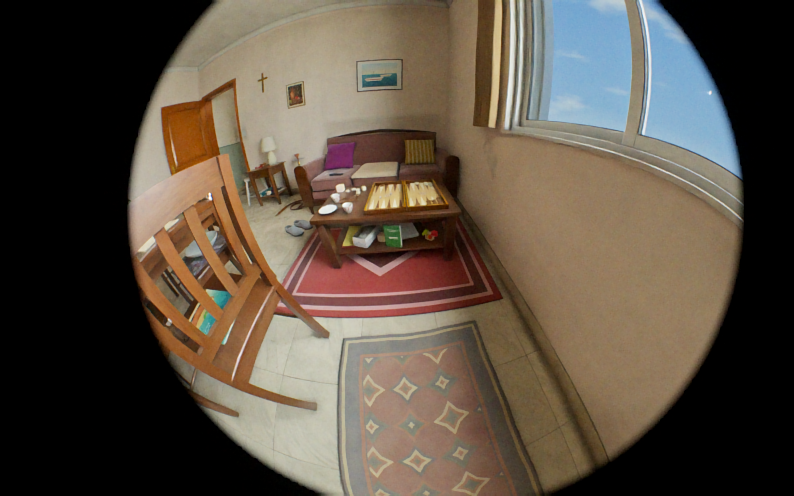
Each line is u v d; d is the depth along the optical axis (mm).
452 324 792
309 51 1393
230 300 235
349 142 2021
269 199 2125
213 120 1389
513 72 758
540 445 221
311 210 1722
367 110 2009
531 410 374
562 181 567
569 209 544
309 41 1313
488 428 337
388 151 2166
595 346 356
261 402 249
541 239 707
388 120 2133
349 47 1516
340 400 400
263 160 1942
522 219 848
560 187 581
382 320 792
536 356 595
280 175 2135
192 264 354
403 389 492
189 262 353
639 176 274
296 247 1234
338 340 655
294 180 2234
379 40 1550
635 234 294
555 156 585
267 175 1739
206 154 1396
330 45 1433
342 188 1227
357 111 1986
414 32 1566
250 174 1642
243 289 289
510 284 950
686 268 136
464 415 396
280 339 567
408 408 421
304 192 1576
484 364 590
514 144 851
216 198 220
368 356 607
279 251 1159
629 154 318
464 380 533
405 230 1264
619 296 321
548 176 640
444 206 1005
